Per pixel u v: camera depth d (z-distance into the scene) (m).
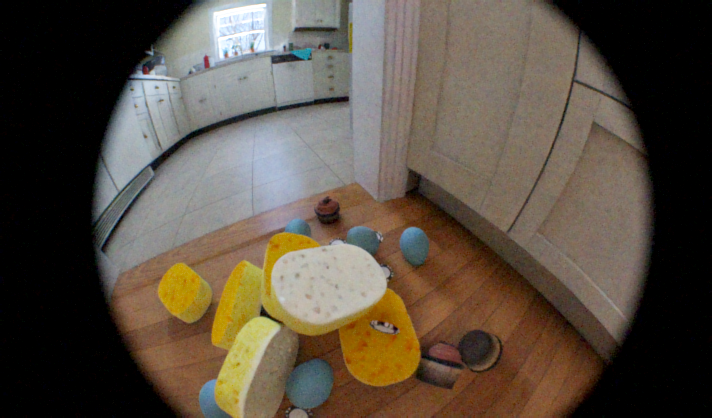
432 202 0.527
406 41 0.261
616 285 0.105
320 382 0.158
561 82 0.115
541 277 0.279
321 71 2.203
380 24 0.237
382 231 0.432
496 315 0.265
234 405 0.088
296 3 1.415
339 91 2.542
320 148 0.862
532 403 0.125
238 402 0.093
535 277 0.293
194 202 0.511
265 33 1.721
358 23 0.279
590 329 0.165
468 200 0.336
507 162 0.238
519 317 0.253
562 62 0.099
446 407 0.158
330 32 2.184
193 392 0.118
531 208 0.224
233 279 0.240
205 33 1.125
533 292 0.289
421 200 0.533
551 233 0.207
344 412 0.158
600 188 0.122
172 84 0.968
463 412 0.147
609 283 0.117
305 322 0.153
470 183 0.318
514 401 0.139
